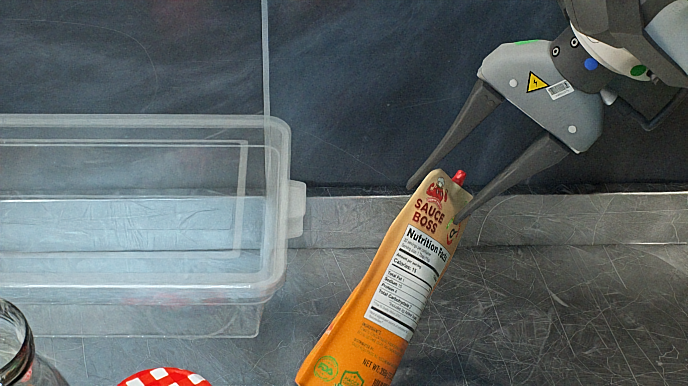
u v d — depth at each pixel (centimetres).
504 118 148.7
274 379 139.8
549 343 143.8
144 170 150.8
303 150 150.0
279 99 146.6
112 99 146.1
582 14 97.6
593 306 147.9
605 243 155.1
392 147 150.2
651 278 151.2
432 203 124.0
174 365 141.1
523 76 116.5
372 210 151.8
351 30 142.7
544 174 152.5
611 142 150.7
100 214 151.0
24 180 151.0
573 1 98.0
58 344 143.1
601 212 152.9
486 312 147.1
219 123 148.0
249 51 143.6
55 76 144.4
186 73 144.7
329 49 143.7
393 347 124.1
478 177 152.5
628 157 151.7
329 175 151.8
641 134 150.2
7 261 152.3
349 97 146.8
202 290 149.2
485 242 154.5
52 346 142.9
